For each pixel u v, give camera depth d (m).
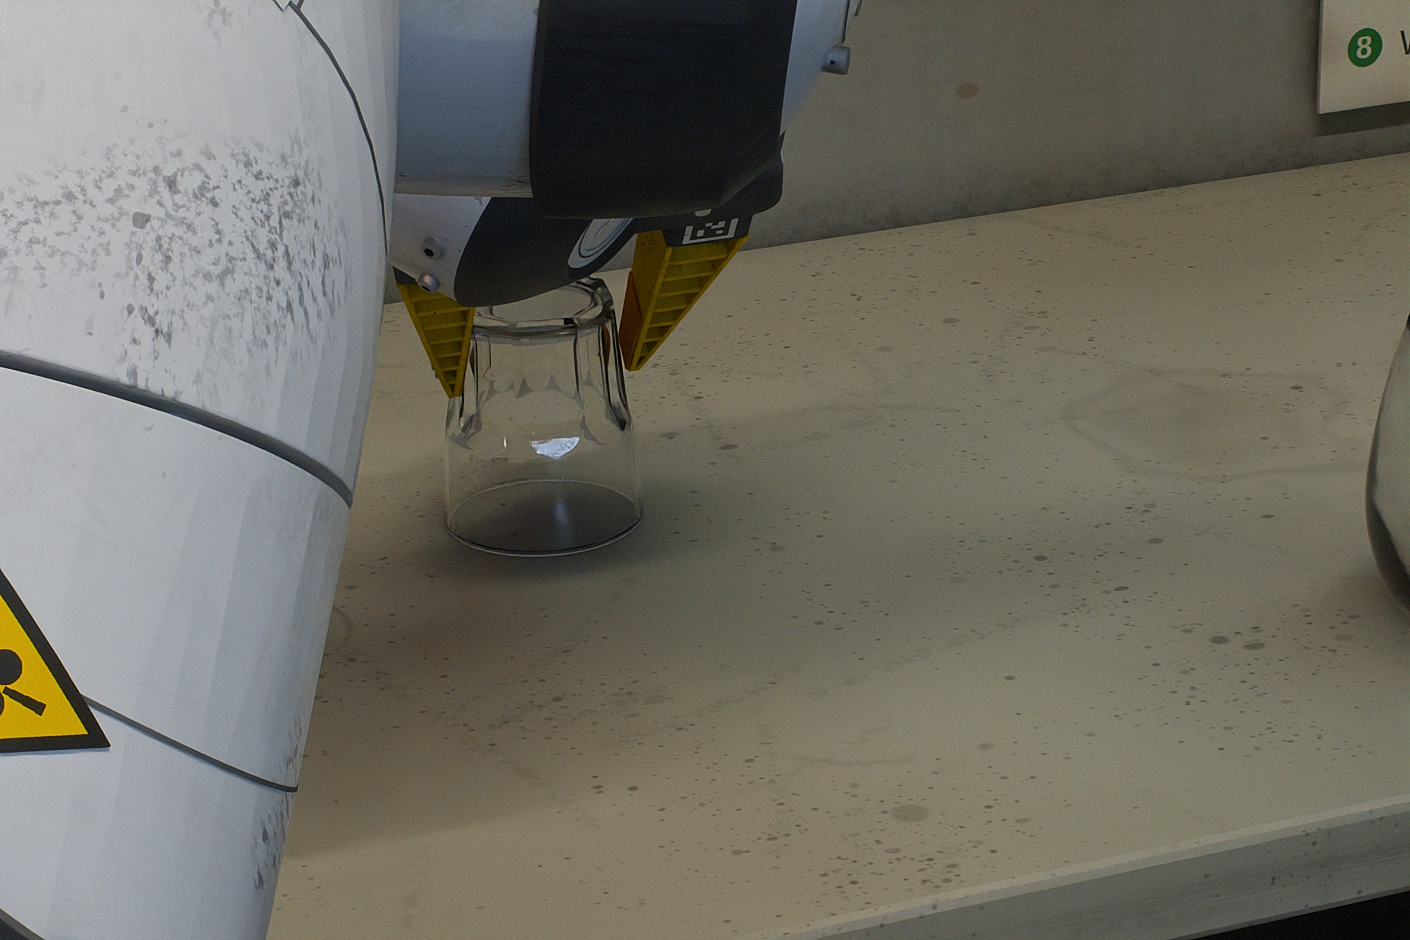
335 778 1.146
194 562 0.437
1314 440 1.391
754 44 0.544
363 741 1.170
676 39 0.539
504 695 1.199
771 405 1.443
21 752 0.420
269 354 0.448
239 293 0.444
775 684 1.201
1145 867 1.083
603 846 1.098
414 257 0.954
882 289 1.571
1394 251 1.598
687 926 1.050
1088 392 1.446
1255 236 1.623
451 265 0.947
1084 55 1.662
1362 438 1.391
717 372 1.480
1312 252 1.600
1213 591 1.261
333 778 1.146
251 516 0.446
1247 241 1.617
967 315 1.536
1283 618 1.238
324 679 1.215
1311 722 1.163
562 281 0.970
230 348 0.443
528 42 0.541
